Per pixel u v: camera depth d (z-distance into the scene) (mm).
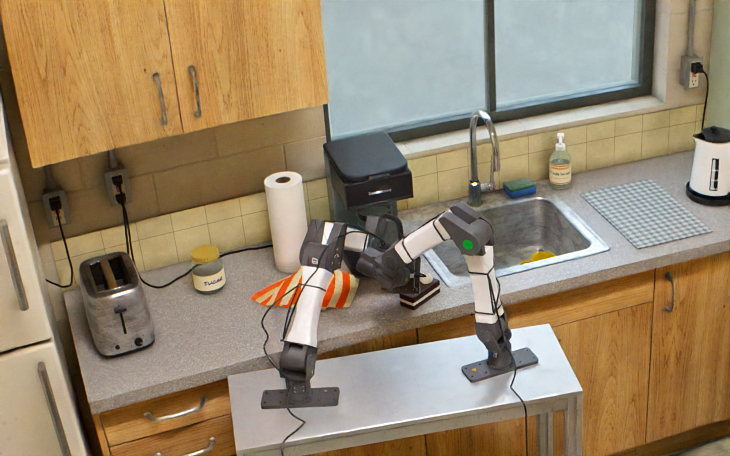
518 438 3897
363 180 3358
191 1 2870
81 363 3187
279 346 3265
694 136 3881
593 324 3773
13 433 2837
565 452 3272
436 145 3837
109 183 3318
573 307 3697
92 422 3778
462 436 3781
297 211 3465
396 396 3093
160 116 3004
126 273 3193
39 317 2706
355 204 3391
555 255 3824
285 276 3553
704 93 4186
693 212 3916
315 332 3029
